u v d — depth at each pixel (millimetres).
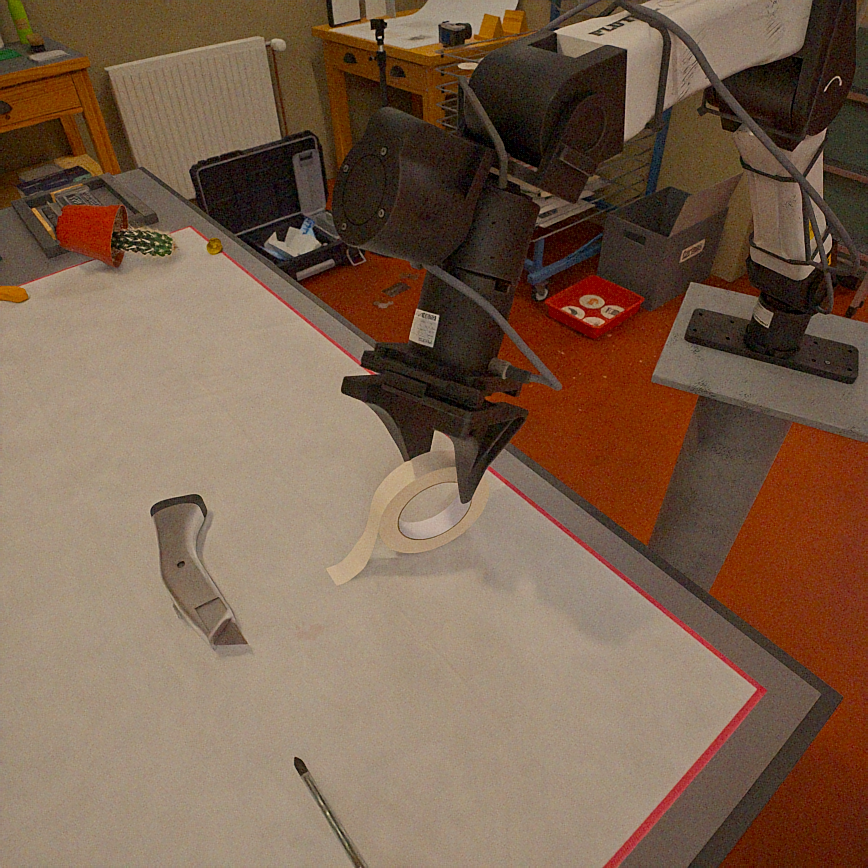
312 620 453
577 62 319
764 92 450
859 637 1371
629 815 354
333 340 709
